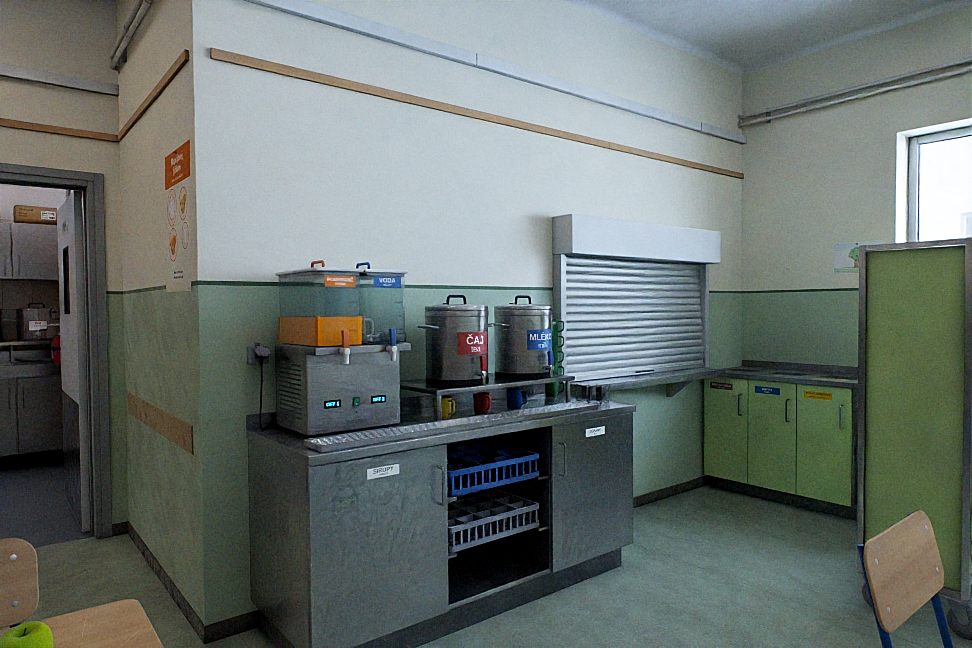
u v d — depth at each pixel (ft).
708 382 14.894
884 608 3.985
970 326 7.960
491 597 8.791
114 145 12.031
